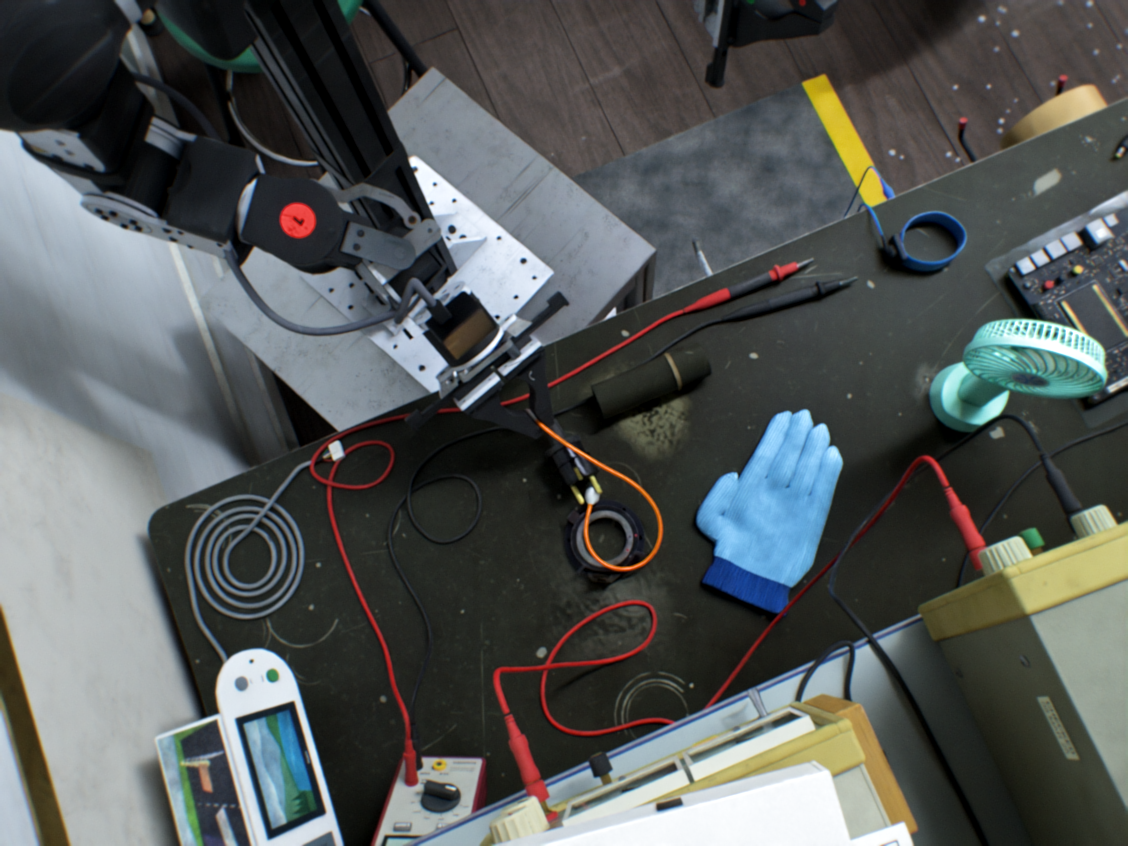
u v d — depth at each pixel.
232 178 0.747
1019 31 1.814
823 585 0.893
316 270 0.819
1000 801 0.584
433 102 1.304
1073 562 0.453
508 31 1.856
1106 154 0.968
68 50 0.540
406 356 1.222
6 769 0.632
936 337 0.936
